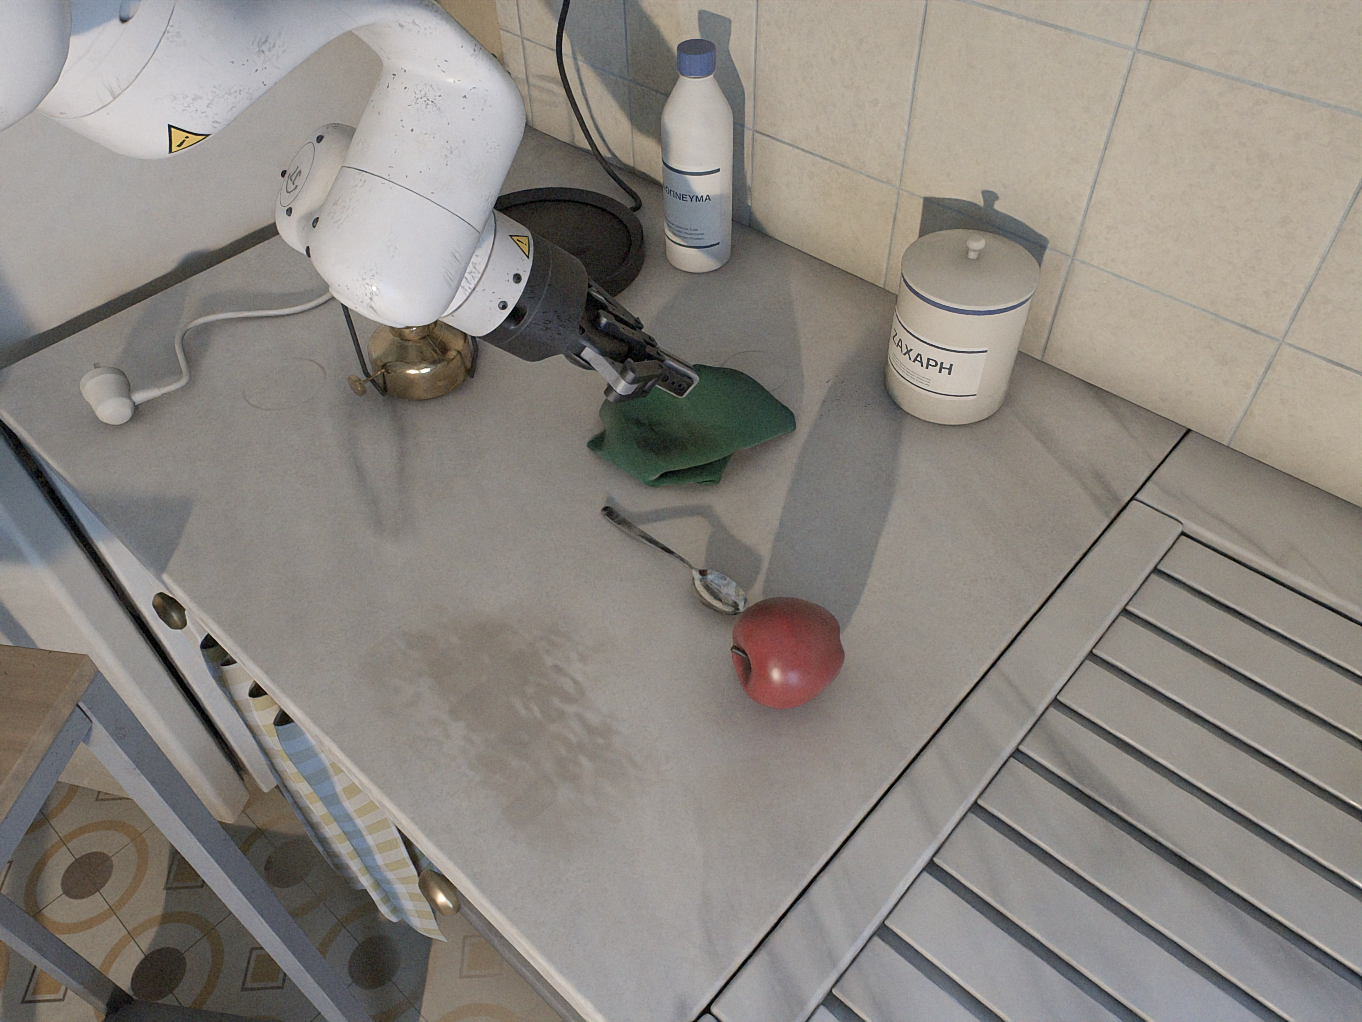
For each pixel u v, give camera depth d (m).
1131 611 0.673
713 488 0.744
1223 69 0.620
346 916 1.403
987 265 0.719
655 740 0.606
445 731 0.613
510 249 0.607
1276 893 0.543
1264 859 0.556
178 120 0.372
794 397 0.810
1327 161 0.610
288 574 0.698
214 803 1.371
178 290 0.928
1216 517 0.715
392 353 0.796
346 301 0.505
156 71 0.354
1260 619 0.664
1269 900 0.541
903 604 0.669
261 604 0.681
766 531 0.715
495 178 0.514
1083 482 0.740
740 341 0.859
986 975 0.518
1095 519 0.716
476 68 0.479
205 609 0.679
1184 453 0.758
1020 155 0.743
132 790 0.695
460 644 0.656
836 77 0.813
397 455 0.775
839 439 0.776
